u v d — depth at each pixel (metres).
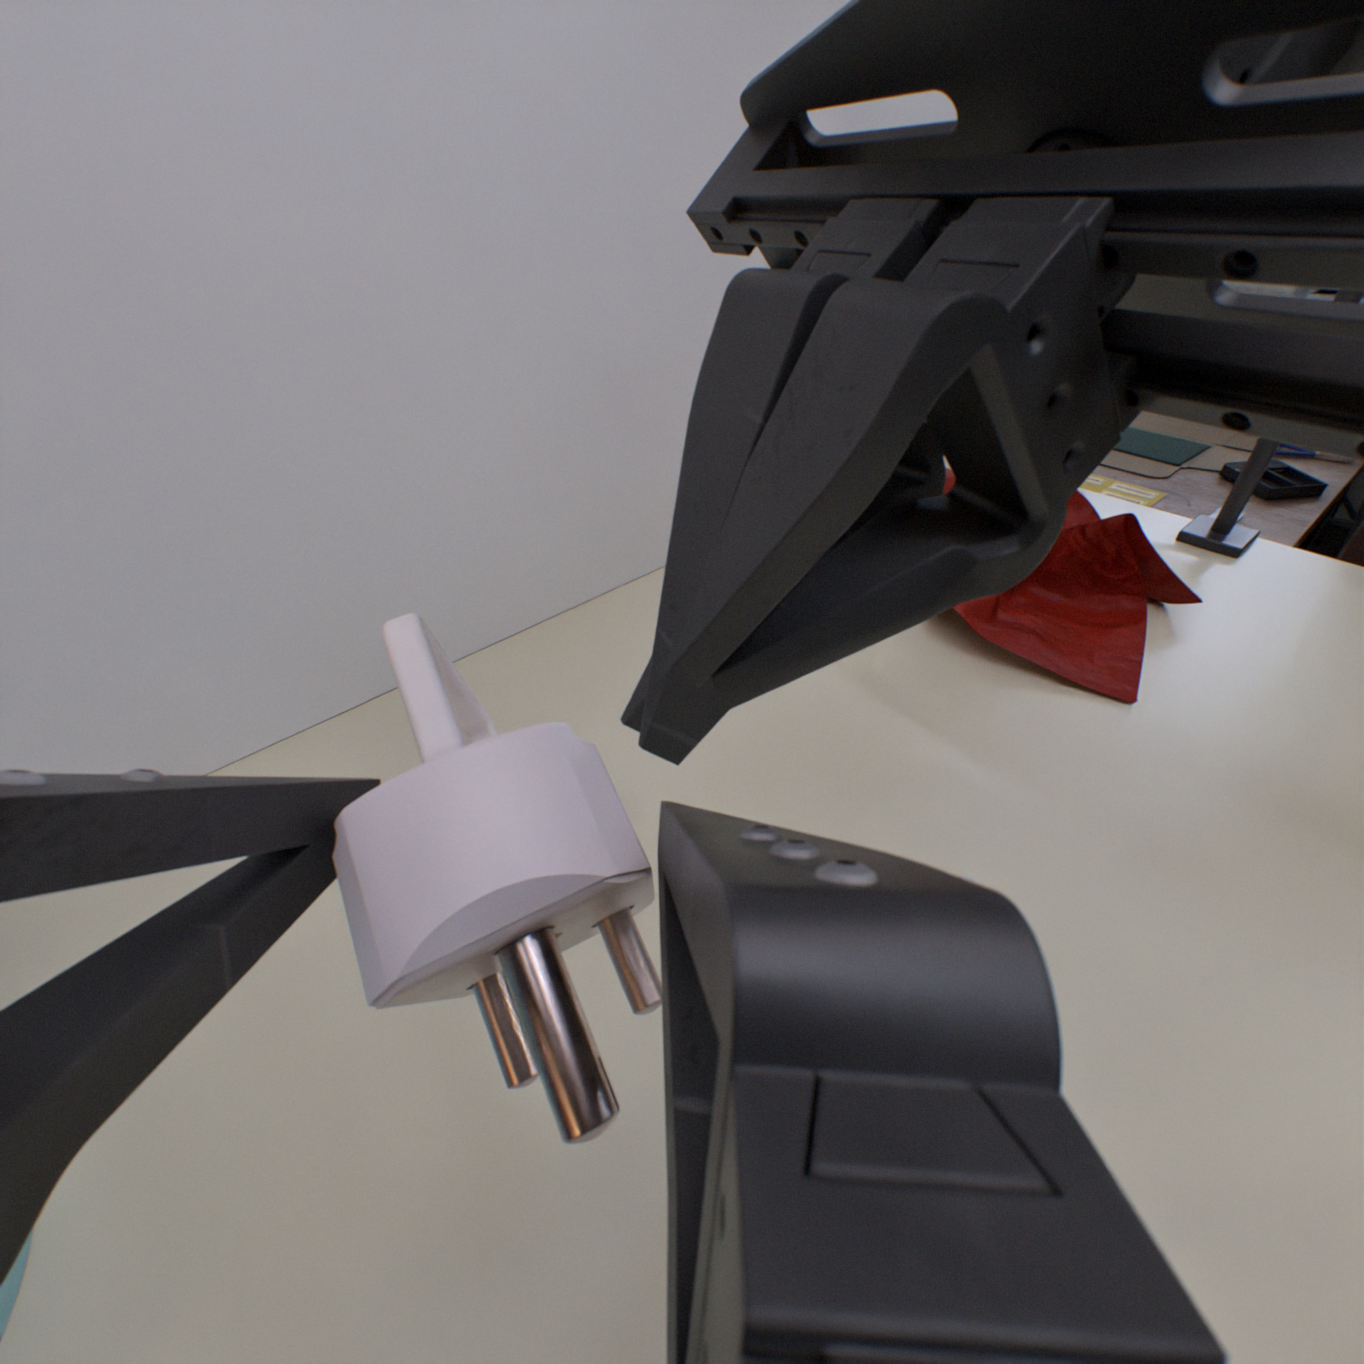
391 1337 0.245
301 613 0.465
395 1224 0.271
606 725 0.503
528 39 0.394
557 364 0.504
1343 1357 0.233
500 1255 0.262
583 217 0.465
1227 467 0.940
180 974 0.076
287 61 0.331
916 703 0.511
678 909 0.071
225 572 0.421
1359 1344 0.236
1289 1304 0.244
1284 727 0.478
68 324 0.324
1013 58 0.088
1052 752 0.466
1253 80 0.085
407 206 0.393
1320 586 0.623
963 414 0.091
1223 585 0.629
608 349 0.527
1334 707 0.493
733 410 0.097
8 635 0.365
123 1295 0.256
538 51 0.400
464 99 0.387
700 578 0.100
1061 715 0.496
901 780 0.450
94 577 0.378
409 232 0.400
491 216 0.426
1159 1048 0.314
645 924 0.372
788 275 0.092
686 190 0.507
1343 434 0.075
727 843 0.062
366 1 0.340
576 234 0.467
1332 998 0.329
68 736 0.406
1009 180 0.084
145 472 0.371
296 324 0.384
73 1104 0.065
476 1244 0.265
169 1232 0.271
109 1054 0.068
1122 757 0.460
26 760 0.398
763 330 0.093
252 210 0.349
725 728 0.496
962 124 0.102
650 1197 0.275
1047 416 0.088
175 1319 0.250
